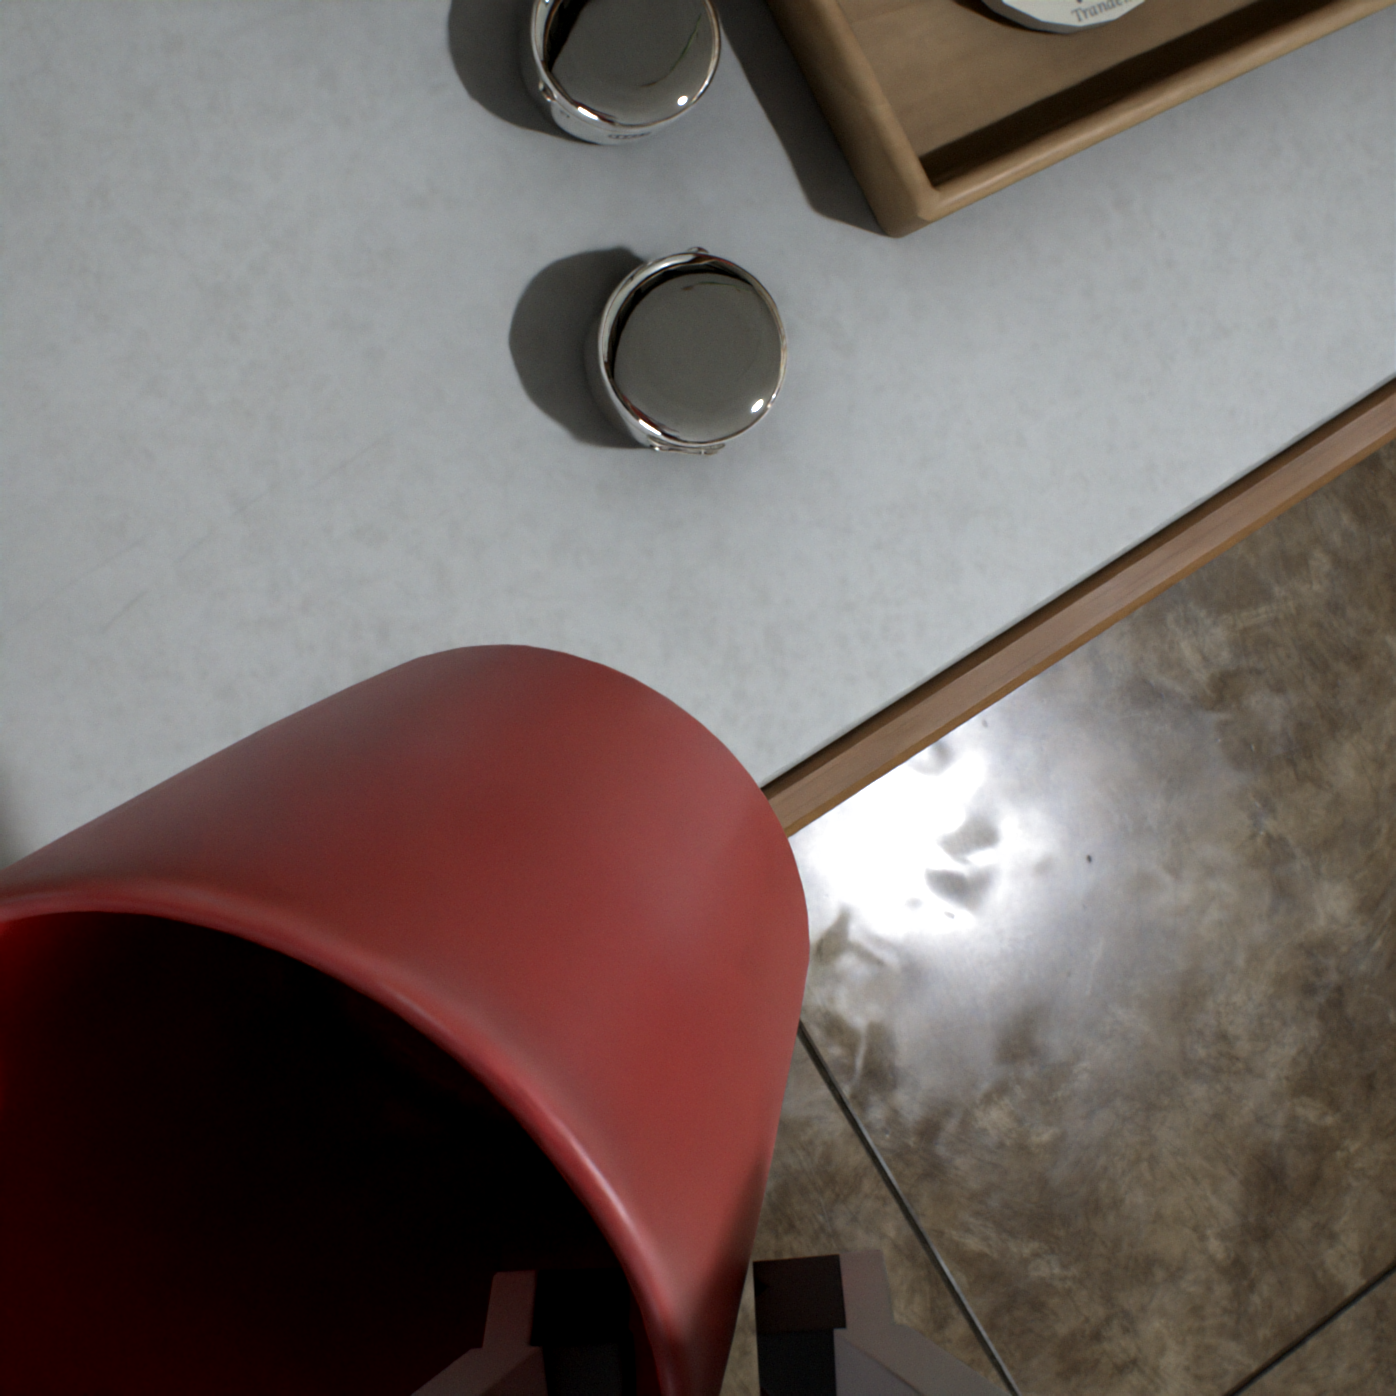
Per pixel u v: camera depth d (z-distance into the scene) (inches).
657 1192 8.17
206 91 16.22
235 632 16.32
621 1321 8.95
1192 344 18.52
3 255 15.81
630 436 16.94
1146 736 55.85
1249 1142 56.82
